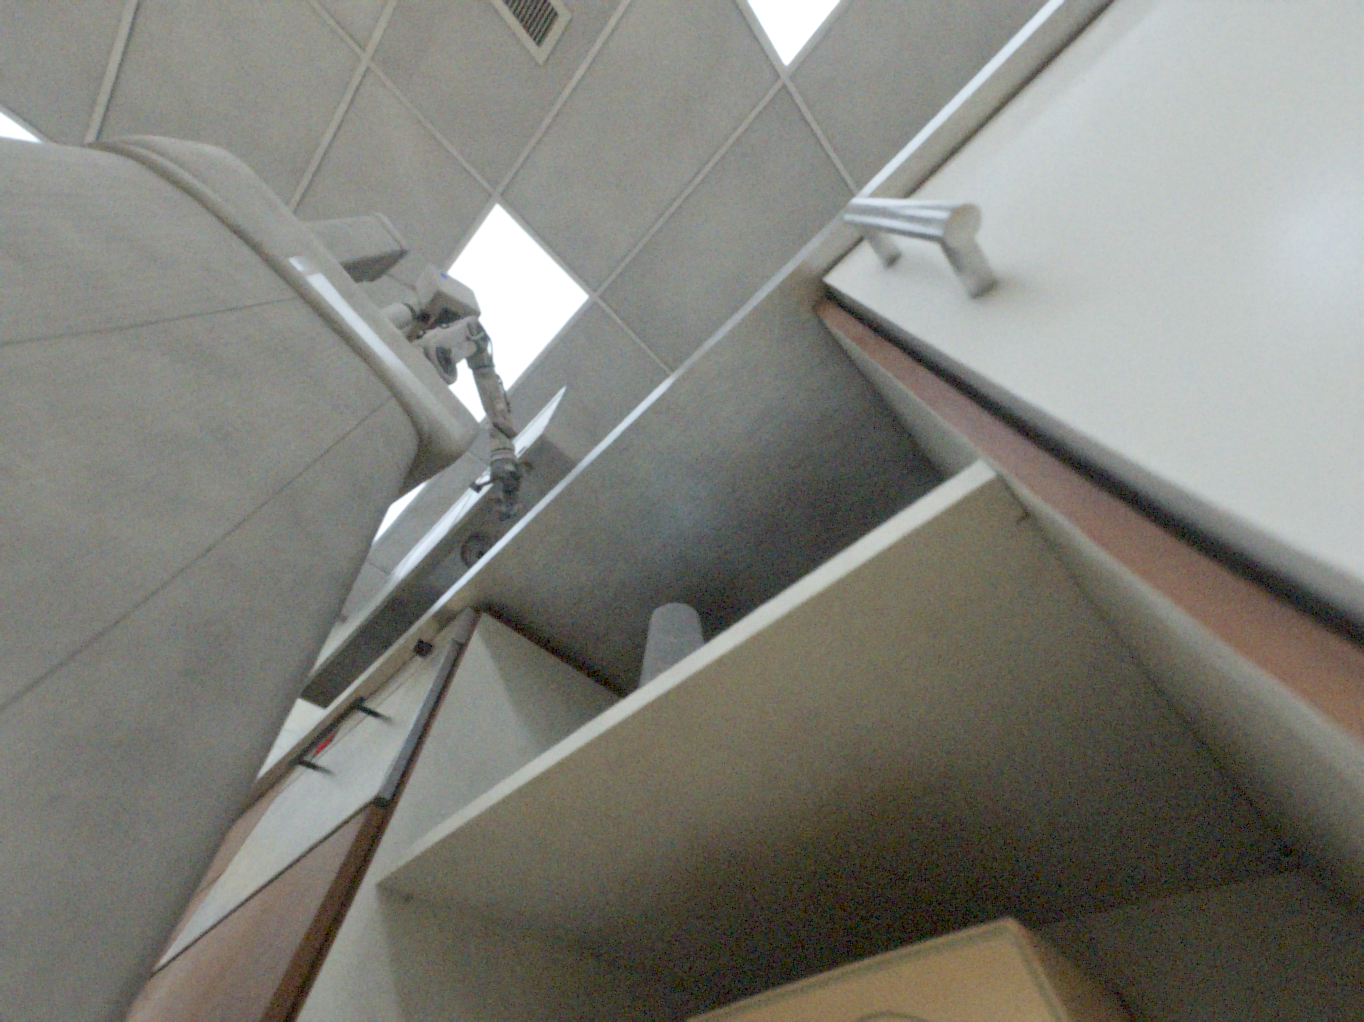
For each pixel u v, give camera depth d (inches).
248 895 27.65
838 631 13.30
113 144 20.66
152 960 11.29
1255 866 19.65
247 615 15.06
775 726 15.43
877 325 18.56
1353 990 17.98
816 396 26.13
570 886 20.94
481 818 18.06
